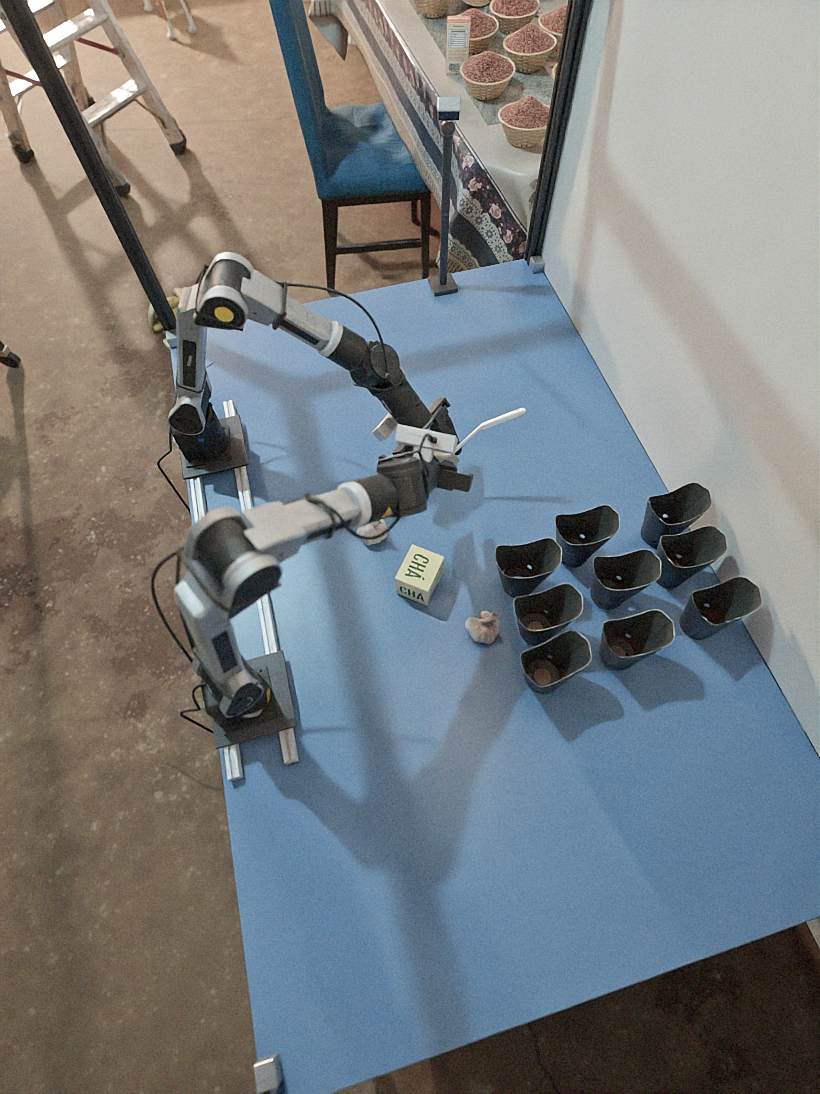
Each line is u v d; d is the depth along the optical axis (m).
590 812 0.895
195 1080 1.298
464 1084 1.289
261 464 1.196
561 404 1.259
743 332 0.860
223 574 0.608
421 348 1.338
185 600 0.636
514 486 1.165
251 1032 1.335
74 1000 1.365
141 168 2.859
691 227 0.910
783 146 0.720
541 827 0.886
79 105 3.001
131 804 1.556
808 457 0.801
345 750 0.940
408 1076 1.297
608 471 1.179
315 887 0.854
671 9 0.840
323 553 1.102
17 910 1.449
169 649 1.749
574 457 1.196
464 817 0.894
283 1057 0.766
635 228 1.048
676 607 1.045
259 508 0.645
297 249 2.571
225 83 3.209
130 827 1.531
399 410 1.001
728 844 0.873
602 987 0.796
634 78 0.952
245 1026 1.340
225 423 1.212
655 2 0.866
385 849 0.875
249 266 0.862
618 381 1.236
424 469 0.793
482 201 1.578
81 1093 1.290
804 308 0.748
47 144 2.962
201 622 0.636
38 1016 1.353
